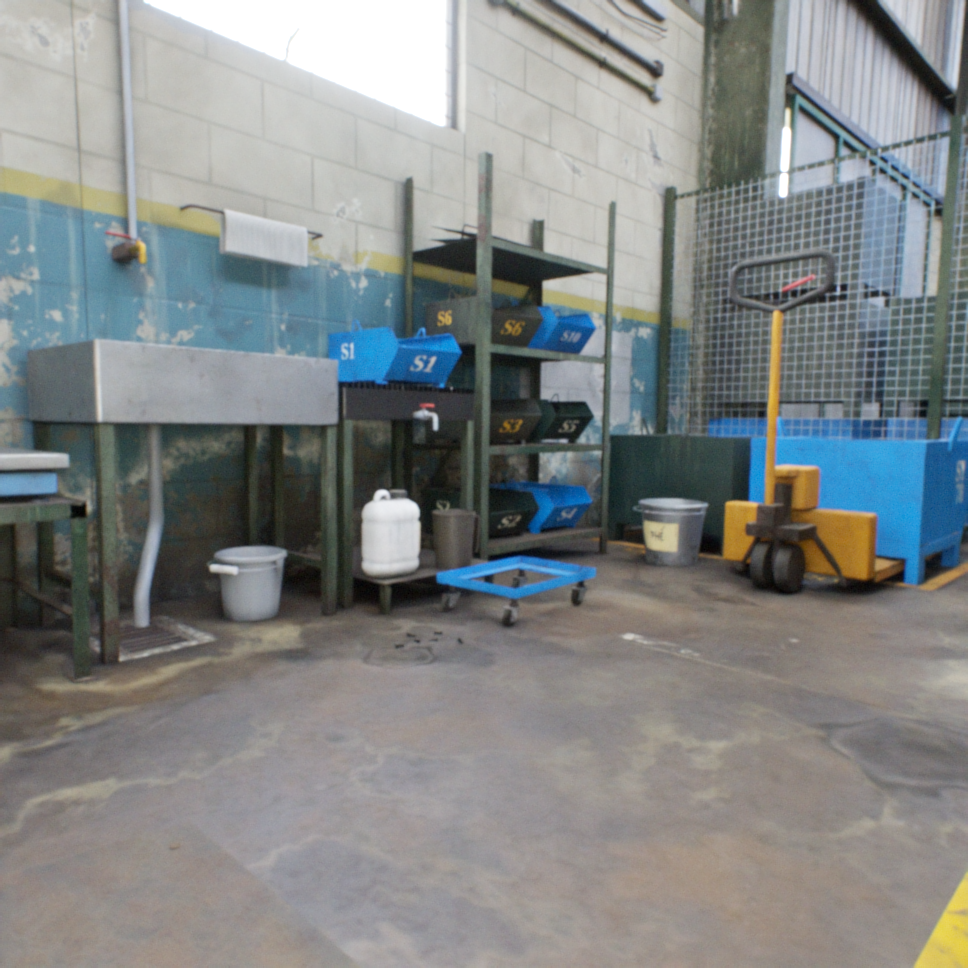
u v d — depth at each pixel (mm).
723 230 4342
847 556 2745
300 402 2208
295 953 864
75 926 881
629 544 3803
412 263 3111
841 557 2759
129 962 827
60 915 899
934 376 3625
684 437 3586
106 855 1036
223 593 2285
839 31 6697
